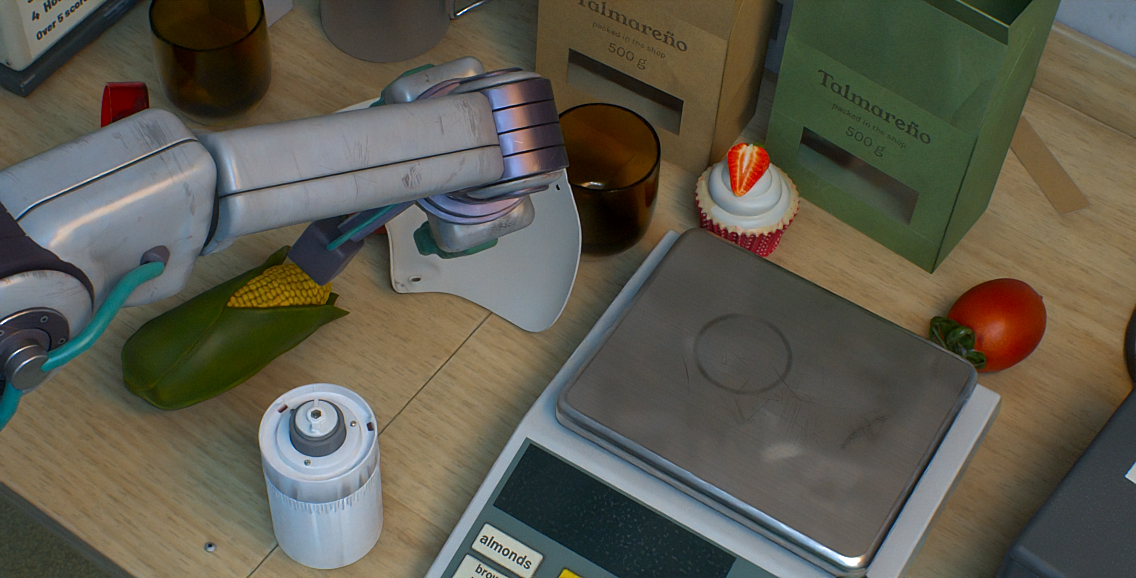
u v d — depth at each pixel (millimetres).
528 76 757
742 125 1272
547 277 1155
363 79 1294
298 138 661
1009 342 1122
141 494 1080
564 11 1207
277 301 1106
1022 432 1135
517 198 845
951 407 1038
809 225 1230
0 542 1818
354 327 1161
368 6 1258
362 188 679
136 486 1083
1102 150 1285
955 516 1096
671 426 1021
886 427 1027
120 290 615
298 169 659
